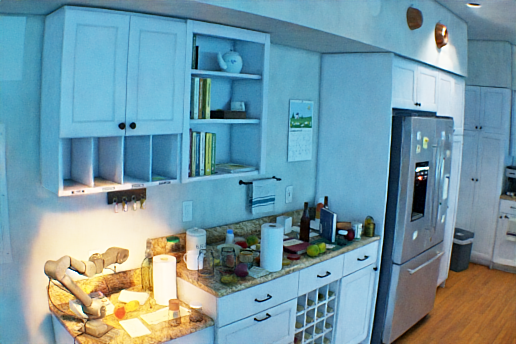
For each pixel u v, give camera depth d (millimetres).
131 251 2528
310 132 3538
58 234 2189
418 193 3408
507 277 4803
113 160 2170
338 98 3459
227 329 2257
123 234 2480
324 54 3522
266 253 2474
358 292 3176
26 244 2059
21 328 2051
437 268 3802
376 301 3351
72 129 1873
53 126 1895
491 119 5054
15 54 1907
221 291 2188
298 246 2862
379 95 3194
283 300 2552
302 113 3445
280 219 3258
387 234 3262
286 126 3347
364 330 3326
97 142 2294
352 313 3159
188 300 2382
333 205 3560
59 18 1823
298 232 3291
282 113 3301
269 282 2445
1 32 1833
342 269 2960
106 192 2376
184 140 2323
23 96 1971
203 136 2478
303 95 3446
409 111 4036
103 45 1933
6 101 1909
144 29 2067
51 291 2156
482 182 5200
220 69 2832
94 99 1940
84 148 2046
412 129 3071
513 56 4950
